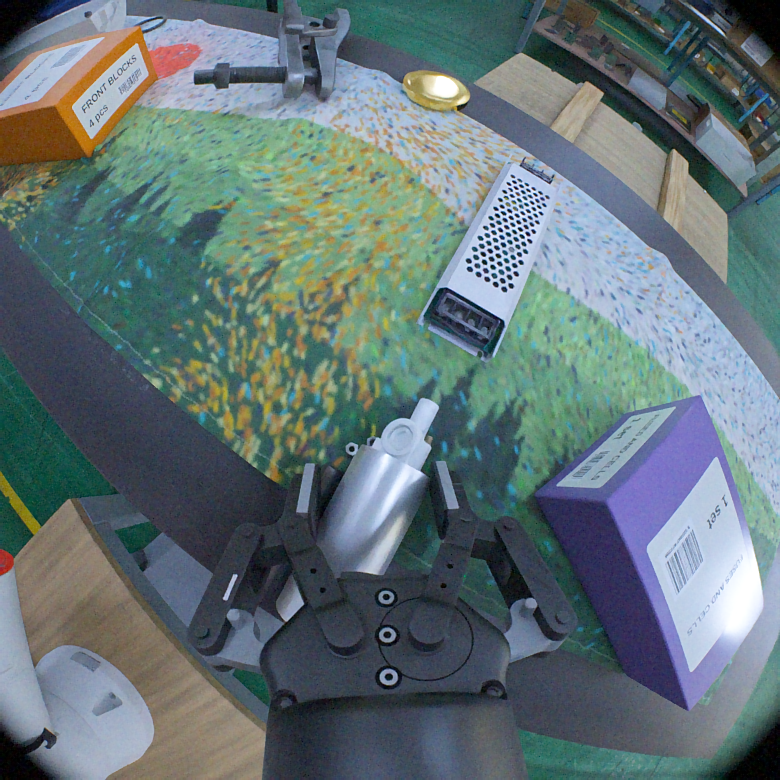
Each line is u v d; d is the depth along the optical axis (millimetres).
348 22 265
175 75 263
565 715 188
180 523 188
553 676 195
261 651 96
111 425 193
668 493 154
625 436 202
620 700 194
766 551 241
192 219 221
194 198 224
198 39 282
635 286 271
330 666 92
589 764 800
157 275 214
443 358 230
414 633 96
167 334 209
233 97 261
